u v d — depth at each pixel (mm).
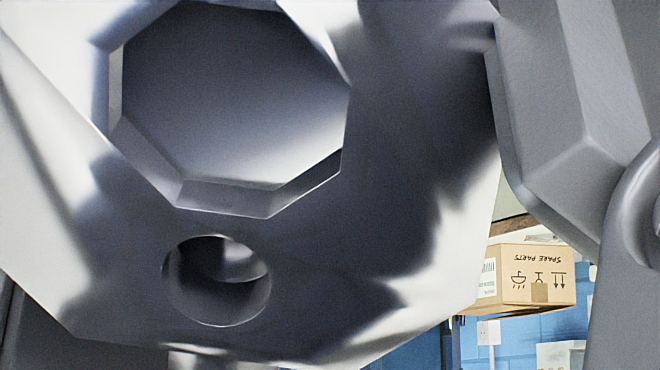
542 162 82
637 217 79
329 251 105
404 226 103
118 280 108
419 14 94
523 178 82
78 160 103
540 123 84
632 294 74
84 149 102
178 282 111
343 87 102
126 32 97
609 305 75
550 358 3858
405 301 107
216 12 100
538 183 82
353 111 98
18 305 132
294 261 106
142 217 105
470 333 4459
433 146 99
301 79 102
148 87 104
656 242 78
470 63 96
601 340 74
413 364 9185
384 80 97
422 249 104
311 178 104
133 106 105
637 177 79
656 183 80
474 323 4435
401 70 96
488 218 102
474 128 98
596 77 87
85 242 107
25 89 100
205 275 115
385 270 105
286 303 108
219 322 110
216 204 105
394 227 103
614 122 85
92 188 104
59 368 130
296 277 107
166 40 101
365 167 101
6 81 100
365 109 98
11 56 99
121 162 103
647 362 71
